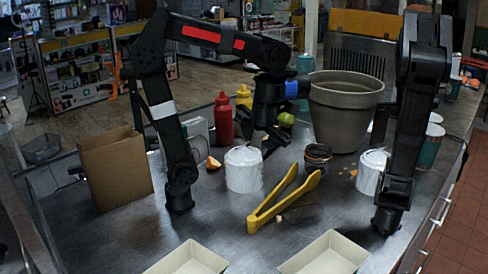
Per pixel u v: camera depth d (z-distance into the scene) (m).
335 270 0.527
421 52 0.422
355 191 0.744
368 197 0.718
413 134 0.497
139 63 0.510
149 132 3.270
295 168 0.796
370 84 0.925
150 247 0.594
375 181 0.699
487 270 1.389
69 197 0.740
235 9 5.698
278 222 0.635
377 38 1.145
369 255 0.509
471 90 1.538
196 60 6.486
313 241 0.600
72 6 5.168
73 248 0.578
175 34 0.522
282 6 9.098
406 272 0.850
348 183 0.776
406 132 0.502
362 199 0.713
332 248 0.573
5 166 0.237
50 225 0.638
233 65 5.927
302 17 6.731
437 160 0.854
